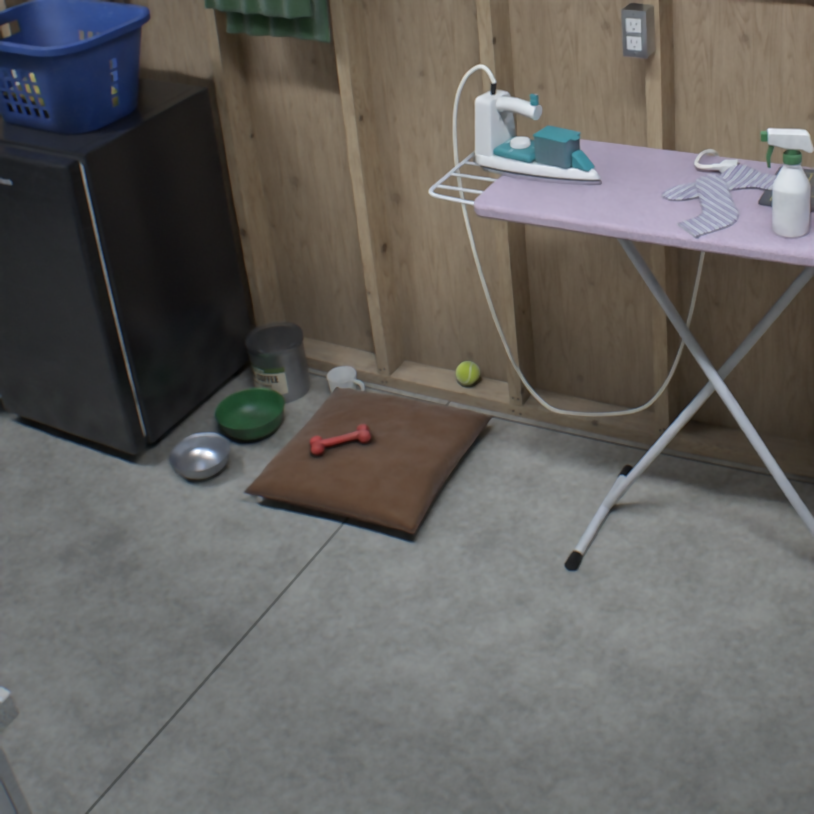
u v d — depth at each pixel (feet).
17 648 7.604
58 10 9.954
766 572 8.344
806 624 7.846
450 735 7.044
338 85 10.060
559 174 7.836
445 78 9.632
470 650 7.725
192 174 9.950
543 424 10.107
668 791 6.612
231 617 7.992
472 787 6.667
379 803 6.549
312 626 7.928
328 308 11.008
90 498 9.182
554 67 9.225
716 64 8.719
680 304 9.547
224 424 10.012
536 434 9.979
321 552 8.643
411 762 6.842
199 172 10.033
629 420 9.922
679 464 9.546
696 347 7.924
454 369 10.684
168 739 6.945
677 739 6.980
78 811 6.366
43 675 7.387
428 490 8.982
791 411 9.513
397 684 7.441
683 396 9.852
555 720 7.151
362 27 9.711
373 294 10.337
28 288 9.271
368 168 9.997
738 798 6.541
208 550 8.644
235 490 9.317
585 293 9.852
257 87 10.406
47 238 8.947
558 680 7.465
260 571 8.442
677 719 7.129
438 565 8.512
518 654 7.686
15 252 9.175
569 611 8.054
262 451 9.800
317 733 7.043
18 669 7.420
